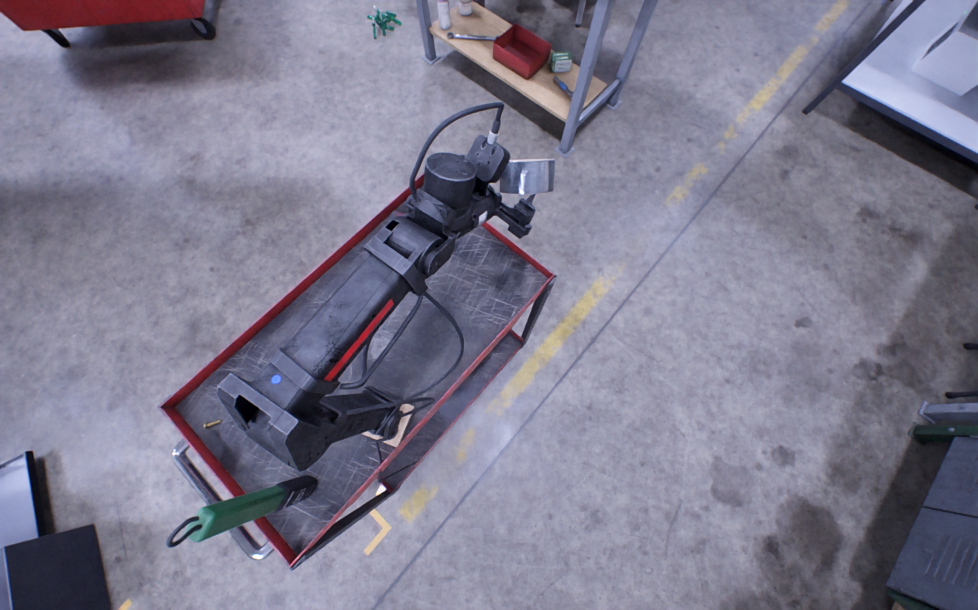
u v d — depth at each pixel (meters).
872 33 2.324
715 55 2.263
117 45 2.282
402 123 2.095
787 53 2.269
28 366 1.660
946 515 1.251
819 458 1.544
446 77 2.204
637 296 1.769
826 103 2.145
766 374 1.653
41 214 1.906
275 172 1.989
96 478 1.516
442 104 2.139
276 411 0.322
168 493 1.499
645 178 1.980
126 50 2.269
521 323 1.726
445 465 1.534
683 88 2.179
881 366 1.665
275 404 0.324
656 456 1.546
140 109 2.124
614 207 1.924
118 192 1.948
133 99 2.147
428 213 0.423
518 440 1.565
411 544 1.444
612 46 2.285
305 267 1.814
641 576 1.412
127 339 1.700
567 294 1.772
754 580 1.408
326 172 1.990
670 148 2.043
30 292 1.771
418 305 0.448
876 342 1.700
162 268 1.812
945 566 1.159
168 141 2.053
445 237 0.445
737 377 1.649
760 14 2.376
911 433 1.570
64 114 2.112
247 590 1.396
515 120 2.103
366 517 1.473
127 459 1.539
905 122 1.858
